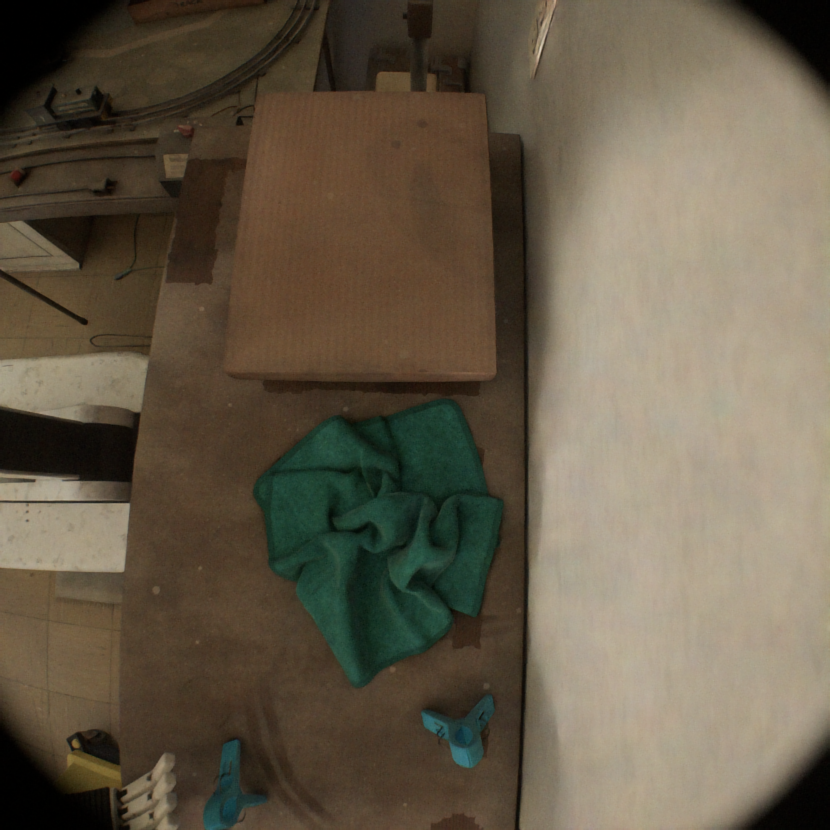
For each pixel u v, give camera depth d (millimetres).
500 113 757
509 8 672
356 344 414
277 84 773
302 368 408
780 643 141
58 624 1253
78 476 808
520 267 539
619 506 279
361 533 443
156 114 753
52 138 747
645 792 213
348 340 414
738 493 172
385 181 444
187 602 463
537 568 452
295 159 446
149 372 504
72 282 1442
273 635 461
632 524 261
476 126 459
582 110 356
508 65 685
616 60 285
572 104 381
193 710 444
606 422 305
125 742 434
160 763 371
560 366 407
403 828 429
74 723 1201
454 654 463
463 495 474
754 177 162
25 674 1218
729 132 175
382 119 457
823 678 119
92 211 767
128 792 369
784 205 147
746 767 145
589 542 324
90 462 832
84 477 837
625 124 277
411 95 464
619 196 290
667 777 196
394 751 444
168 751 434
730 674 165
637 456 259
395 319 419
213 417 498
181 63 780
